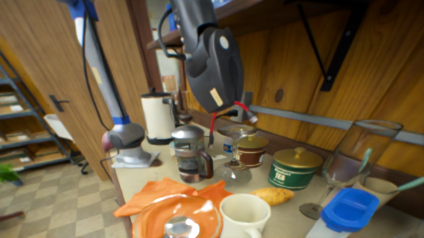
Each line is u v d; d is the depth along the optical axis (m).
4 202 1.864
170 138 0.737
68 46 1.242
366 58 0.318
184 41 0.280
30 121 2.320
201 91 0.309
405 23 0.267
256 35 0.484
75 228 1.479
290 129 0.513
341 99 0.376
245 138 0.520
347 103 0.370
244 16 0.313
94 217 1.580
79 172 2.343
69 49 1.254
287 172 0.394
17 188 2.092
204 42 0.257
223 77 0.271
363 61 0.323
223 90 0.282
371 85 0.327
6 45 1.837
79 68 1.341
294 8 0.287
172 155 0.525
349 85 0.355
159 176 0.529
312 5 0.261
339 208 0.214
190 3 0.247
